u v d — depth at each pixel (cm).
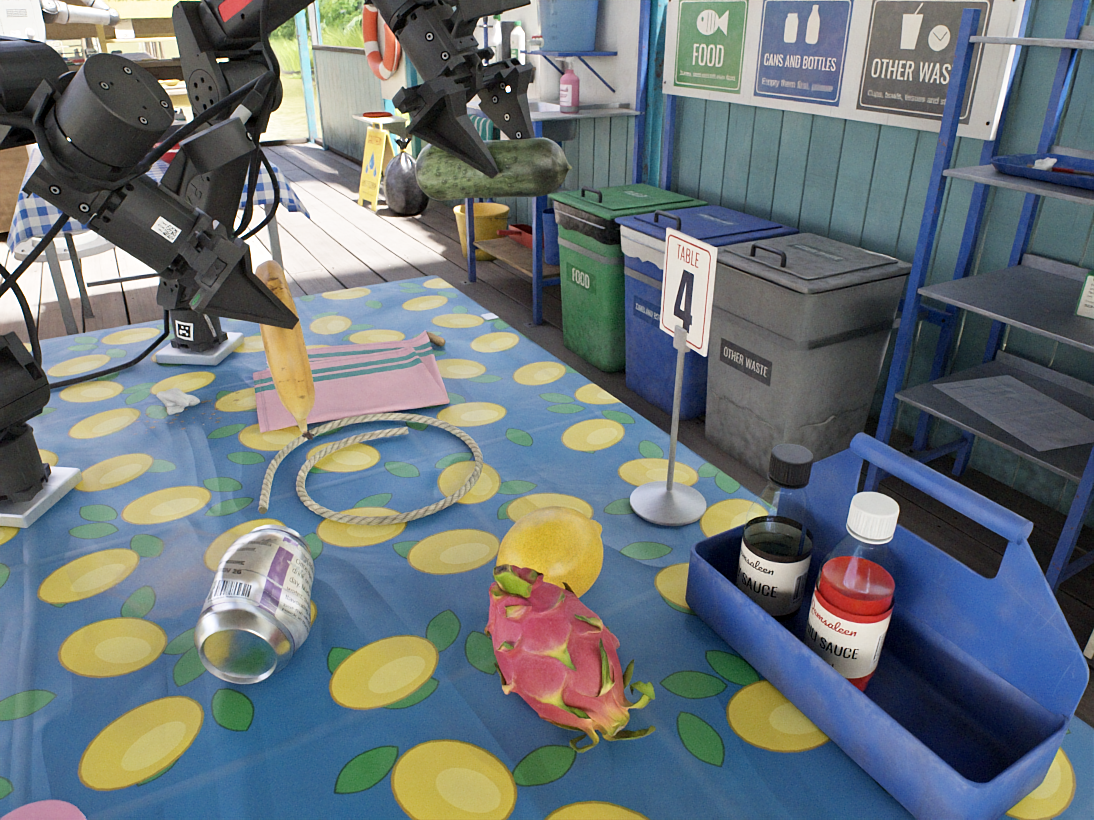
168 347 103.8
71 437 84.4
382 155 497.0
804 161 249.2
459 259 408.4
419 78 511.7
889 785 44.9
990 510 45.0
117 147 50.0
